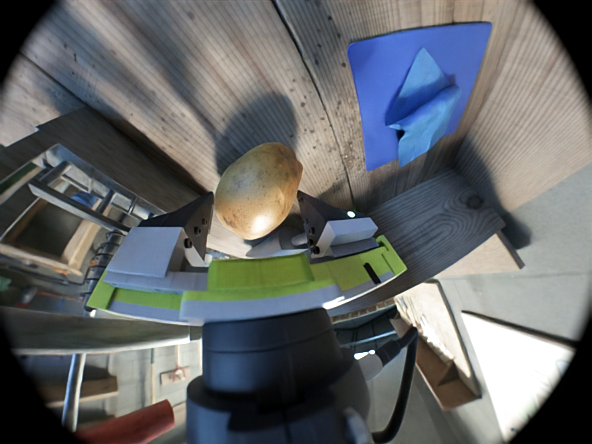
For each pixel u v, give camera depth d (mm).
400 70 71
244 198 95
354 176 193
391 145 149
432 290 452
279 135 124
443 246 170
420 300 616
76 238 297
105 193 62
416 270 184
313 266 66
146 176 89
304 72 79
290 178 100
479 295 174
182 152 108
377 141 143
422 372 319
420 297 612
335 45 61
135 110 58
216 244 282
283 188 98
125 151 68
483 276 166
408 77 74
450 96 68
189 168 125
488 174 118
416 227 218
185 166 121
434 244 183
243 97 87
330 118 119
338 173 183
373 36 52
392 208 265
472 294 203
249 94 86
